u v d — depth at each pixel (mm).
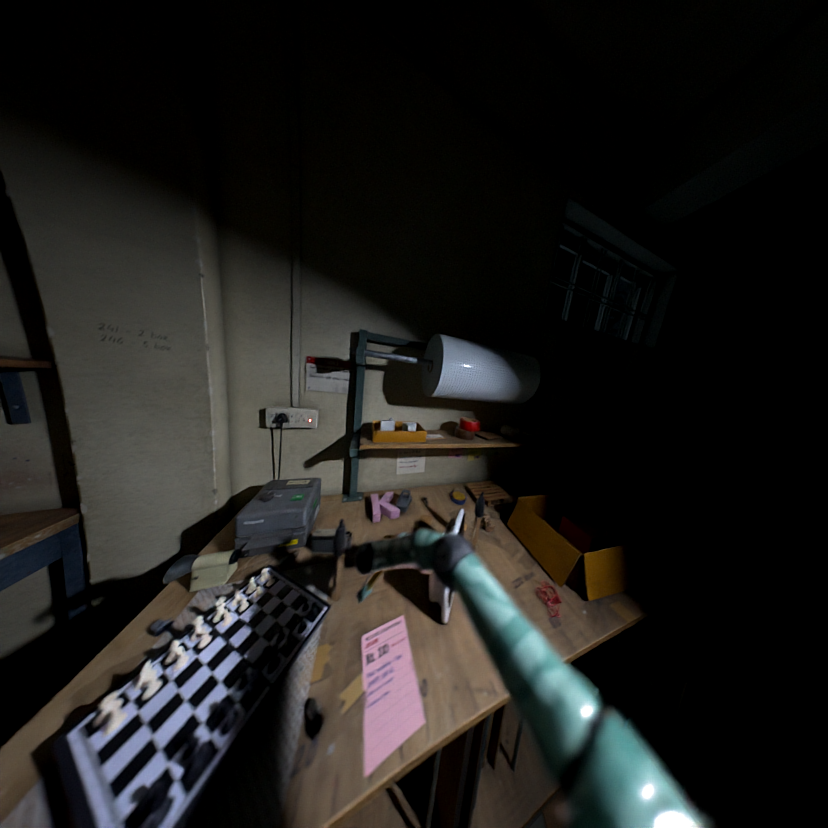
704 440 1543
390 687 364
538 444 976
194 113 552
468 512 881
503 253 979
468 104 803
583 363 1339
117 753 287
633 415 1679
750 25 841
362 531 704
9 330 544
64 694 344
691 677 691
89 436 565
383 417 921
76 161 486
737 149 911
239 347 694
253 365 717
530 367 786
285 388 764
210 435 651
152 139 513
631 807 123
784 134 870
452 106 788
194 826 262
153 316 561
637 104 1014
